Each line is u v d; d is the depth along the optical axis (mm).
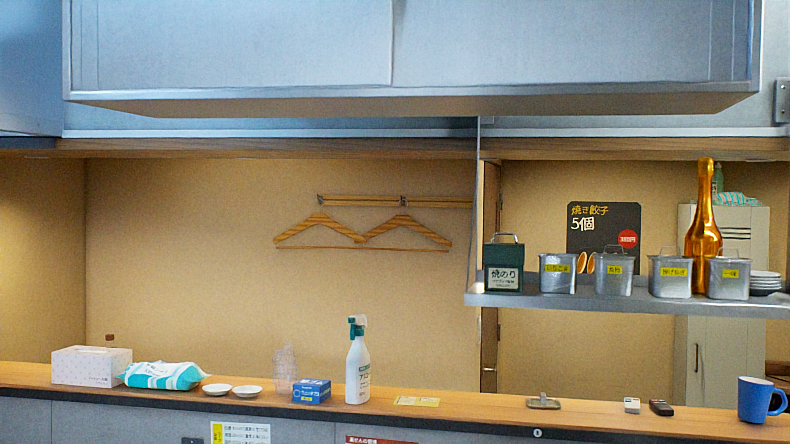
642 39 1255
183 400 2256
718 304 1686
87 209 3687
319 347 3467
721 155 2139
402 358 3389
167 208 3600
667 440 1972
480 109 1507
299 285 3477
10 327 3198
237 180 3523
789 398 4281
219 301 3561
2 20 2056
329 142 2136
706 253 1833
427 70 1330
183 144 2227
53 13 2261
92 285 3694
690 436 1964
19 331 3252
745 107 1922
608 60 1267
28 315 3306
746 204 3922
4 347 3166
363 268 3412
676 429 2000
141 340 3650
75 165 3605
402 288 3379
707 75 1236
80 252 3656
